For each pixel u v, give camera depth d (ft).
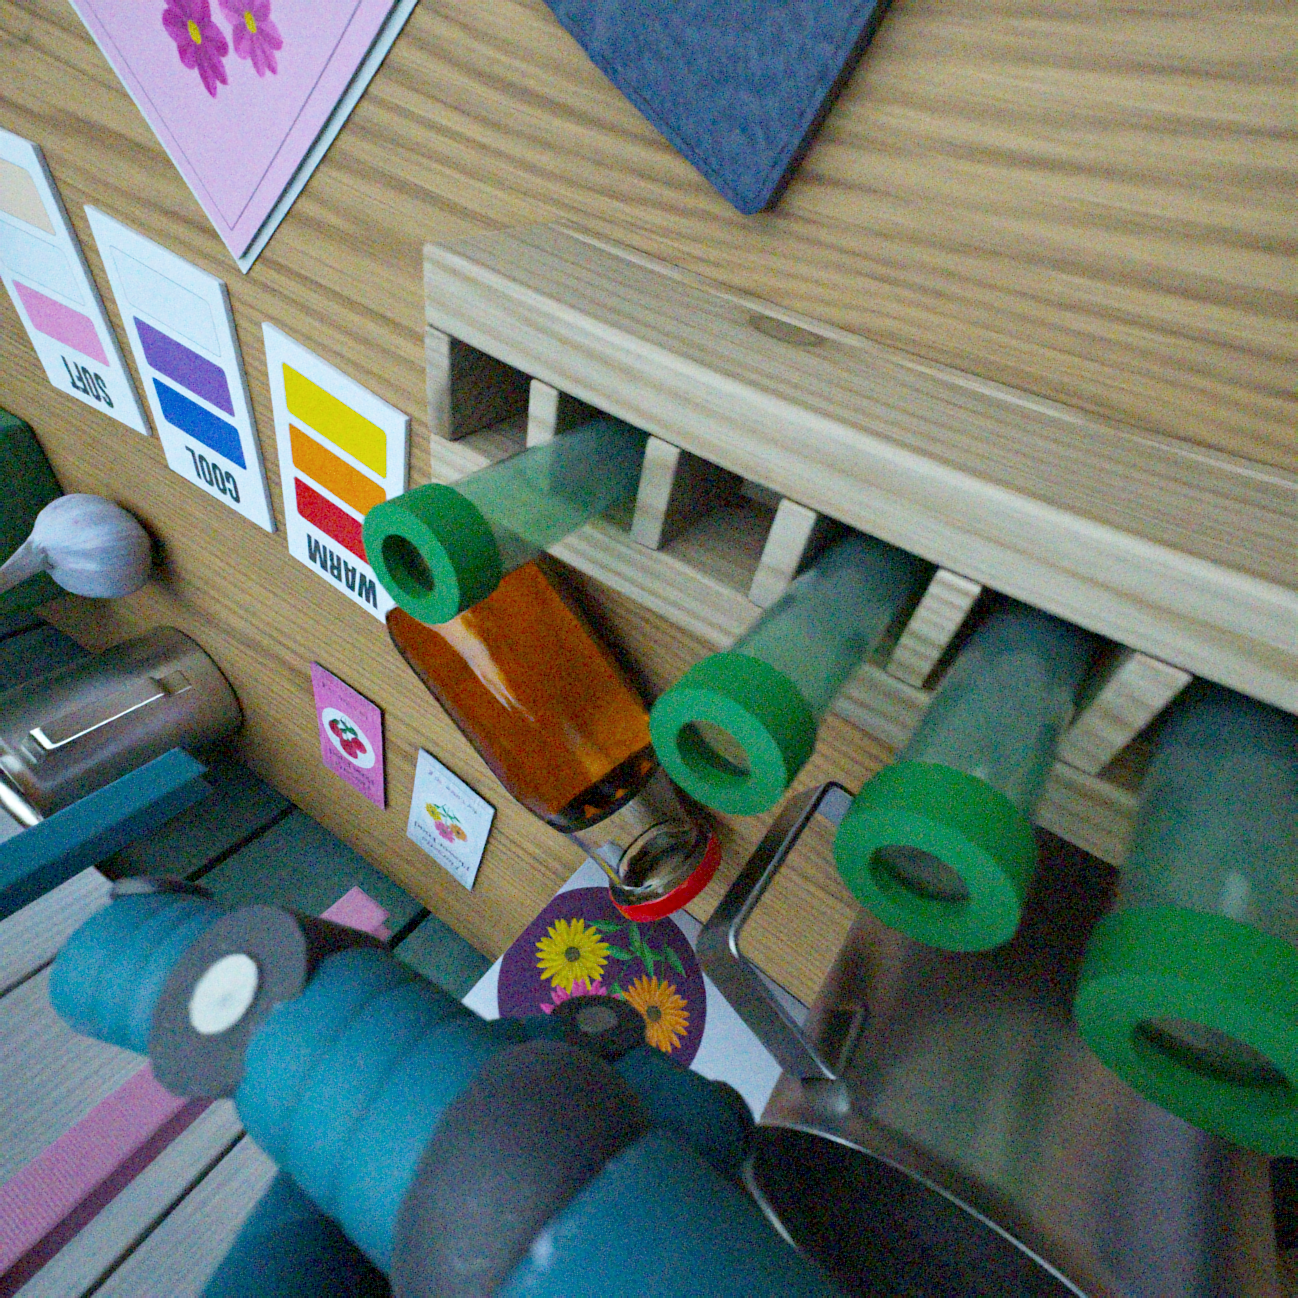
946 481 0.429
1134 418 0.512
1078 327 0.505
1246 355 0.473
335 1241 0.241
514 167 0.673
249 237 0.895
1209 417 0.493
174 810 1.432
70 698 1.476
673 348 0.497
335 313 0.889
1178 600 0.398
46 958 1.464
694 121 0.549
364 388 0.920
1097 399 0.517
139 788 1.383
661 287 0.580
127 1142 1.031
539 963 0.993
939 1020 0.509
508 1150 0.201
